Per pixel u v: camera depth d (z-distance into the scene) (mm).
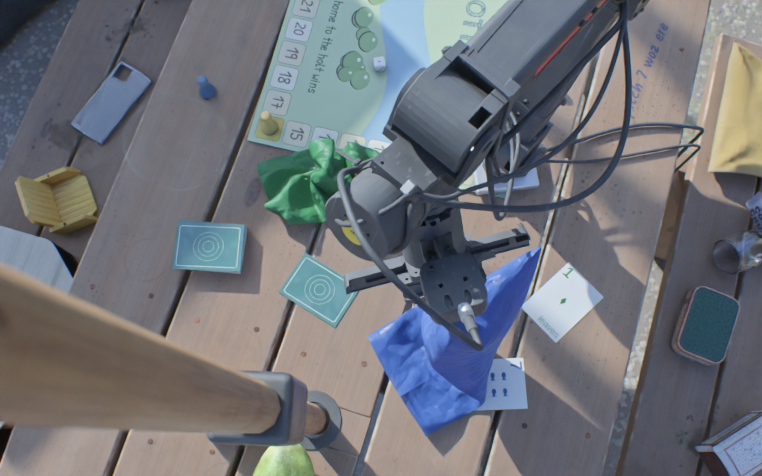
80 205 1326
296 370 964
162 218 1015
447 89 541
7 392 153
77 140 1368
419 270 659
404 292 518
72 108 1381
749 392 1248
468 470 933
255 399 430
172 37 1415
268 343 973
